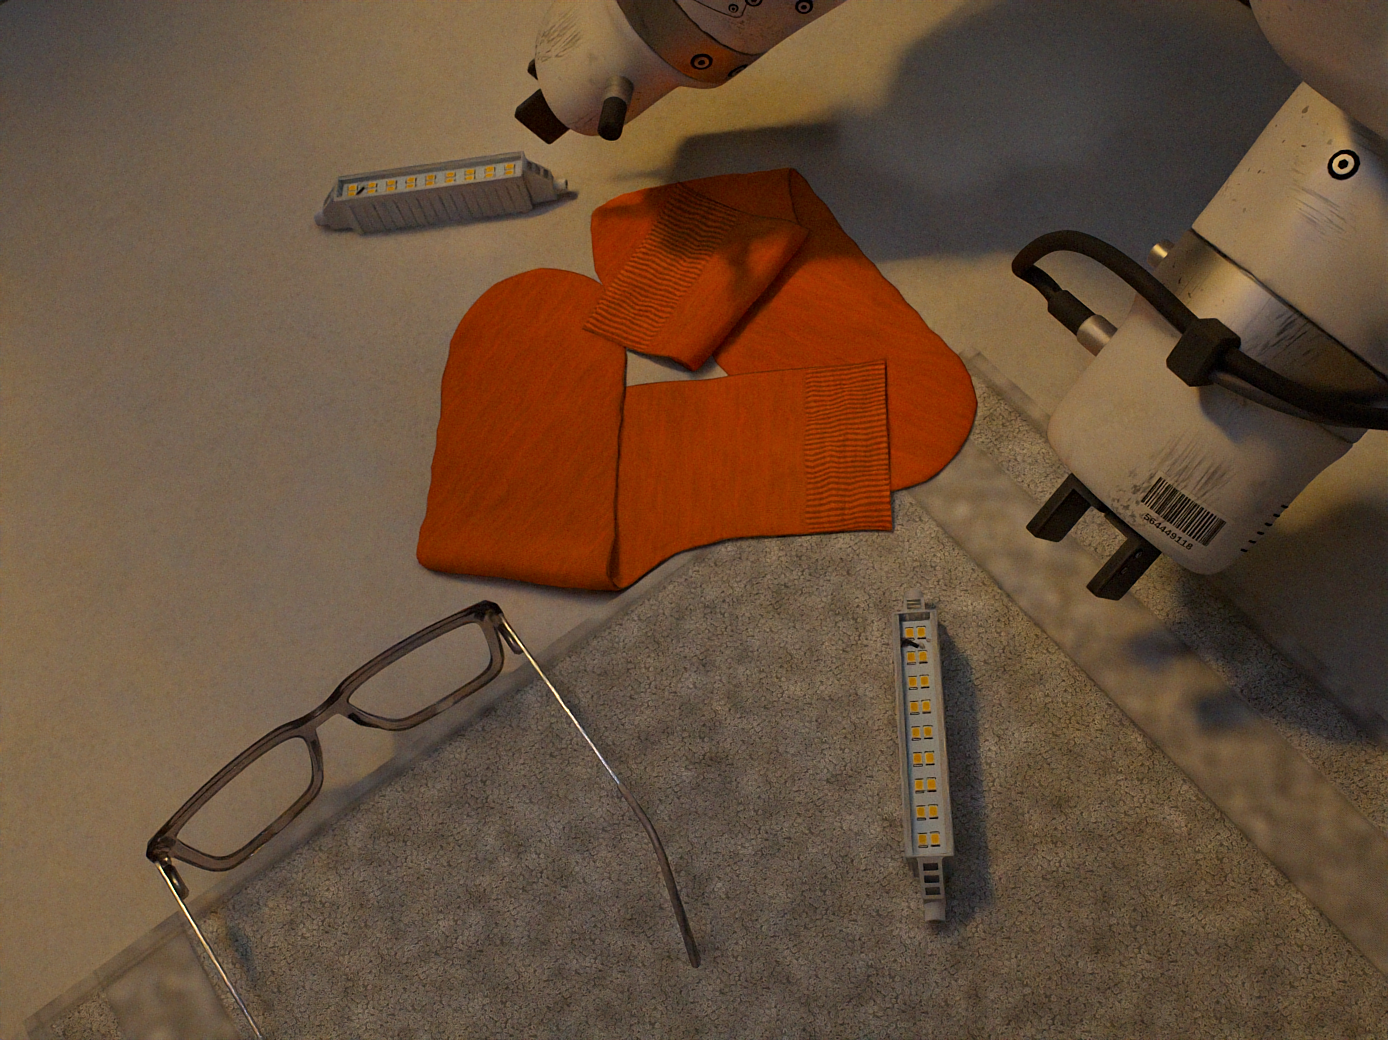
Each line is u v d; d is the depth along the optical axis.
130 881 0.566
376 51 0.771
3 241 0.750
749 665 0.560
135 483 0.659
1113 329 0.491
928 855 0.489
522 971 0.518
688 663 0.564
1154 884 0.495
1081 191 0.646
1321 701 0.515
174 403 0.678
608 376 0.637
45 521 0.658
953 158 0.668
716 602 0.575
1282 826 0.497
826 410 0.607
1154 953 0.484
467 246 0.693
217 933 0.545
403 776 0.562
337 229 0.713
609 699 0.563
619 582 0.586
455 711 0.577
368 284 0.693
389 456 0.642
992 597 0.556
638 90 0.592
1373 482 0.556
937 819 0.498
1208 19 0.681
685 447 0.615
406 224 0.704
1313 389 0.429
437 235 0.700
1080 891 0.498
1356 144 0.417
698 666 0.563
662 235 0.665
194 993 0.535
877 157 0.676
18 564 0.649
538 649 0.583
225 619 0.616
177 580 0.630
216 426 0.667
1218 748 0.513
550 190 0.691
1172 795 0.508
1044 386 0.601
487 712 0.569
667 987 0.507
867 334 0.626
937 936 0.499
